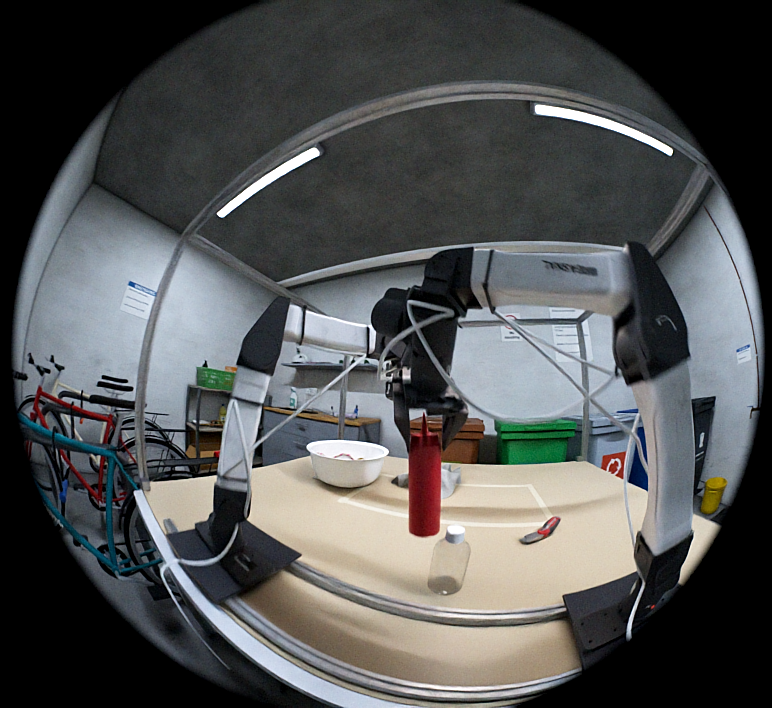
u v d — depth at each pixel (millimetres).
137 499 216
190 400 1768
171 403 1543
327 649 88
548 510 430
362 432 1759
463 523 454
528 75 322
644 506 221
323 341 385
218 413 2099
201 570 140
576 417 1182
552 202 1171
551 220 1354
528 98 130
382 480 794
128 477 333
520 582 197
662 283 88
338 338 401
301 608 158
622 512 261
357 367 2150
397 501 607
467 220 1603
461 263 238
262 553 246
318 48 298
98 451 249
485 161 1011
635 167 470
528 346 1767
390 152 1046
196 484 432
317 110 710
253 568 193
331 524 436
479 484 729
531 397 1667
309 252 2174
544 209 1268
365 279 2567
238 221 1572
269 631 88
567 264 171
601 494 405
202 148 721
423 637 119
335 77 506
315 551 317
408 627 141
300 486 641
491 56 286
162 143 487
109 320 893
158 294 386
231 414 273
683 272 723
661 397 90
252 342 291
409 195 1415
